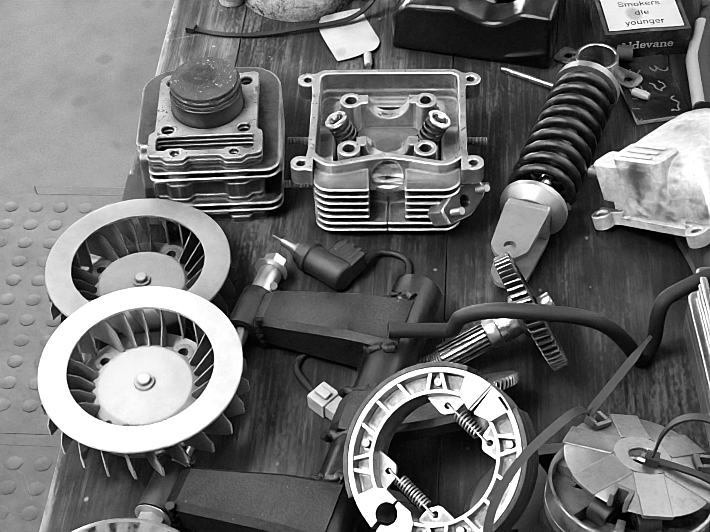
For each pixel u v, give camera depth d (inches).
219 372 34.02
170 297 35.53
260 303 37.13
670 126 39.12
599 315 34.07
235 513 32.27
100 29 105.28
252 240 39.94
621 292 38.11
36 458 78.89
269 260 38.15
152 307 35.37
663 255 38.97
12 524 76.02
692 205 36.92
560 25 45.20
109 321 36.29
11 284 87.86
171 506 32.72
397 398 32.19
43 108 99.42
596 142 40.54
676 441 31.74
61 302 37.00
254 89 40.56
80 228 38.82
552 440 34.92
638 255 39.00
